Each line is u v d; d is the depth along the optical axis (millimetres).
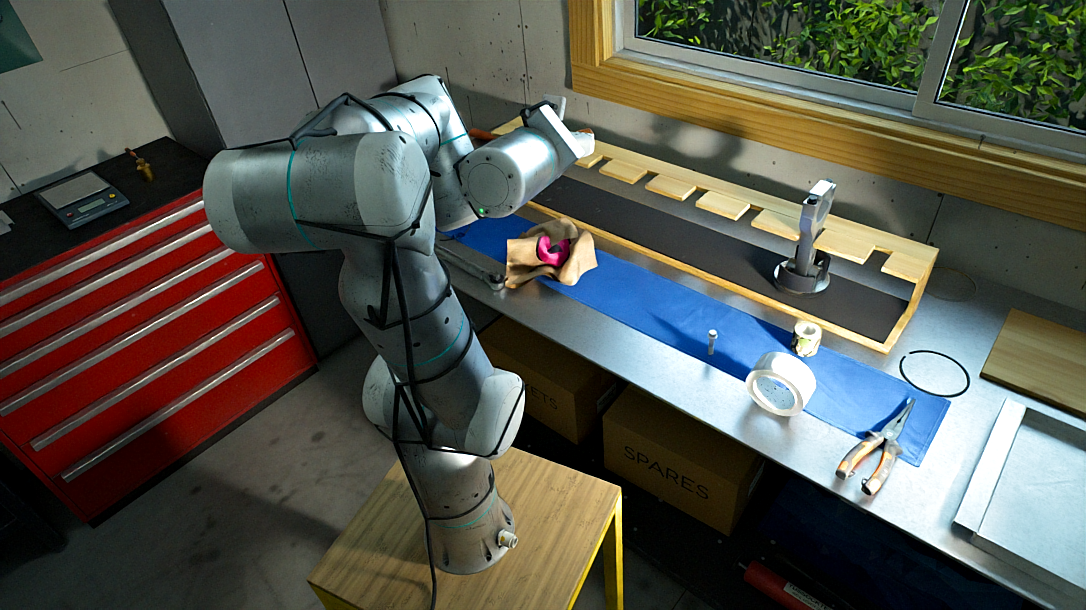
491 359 2069
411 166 562
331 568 1110
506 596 1052
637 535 1761
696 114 1650
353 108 669
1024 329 1269
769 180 1637
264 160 550
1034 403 1148
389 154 532
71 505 2041
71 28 1973
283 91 2092
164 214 1921
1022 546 951
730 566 1677
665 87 1668
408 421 857
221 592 1951
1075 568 921
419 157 582
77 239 1801
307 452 2329
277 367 2450
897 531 1714
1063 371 1182
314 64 2138
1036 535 962
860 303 1350
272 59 2025
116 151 2193
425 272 621
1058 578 892
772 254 1496
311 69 2136
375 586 1081
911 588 1599
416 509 1186
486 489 1016
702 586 1643
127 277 1911
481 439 819
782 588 1569
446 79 2269
